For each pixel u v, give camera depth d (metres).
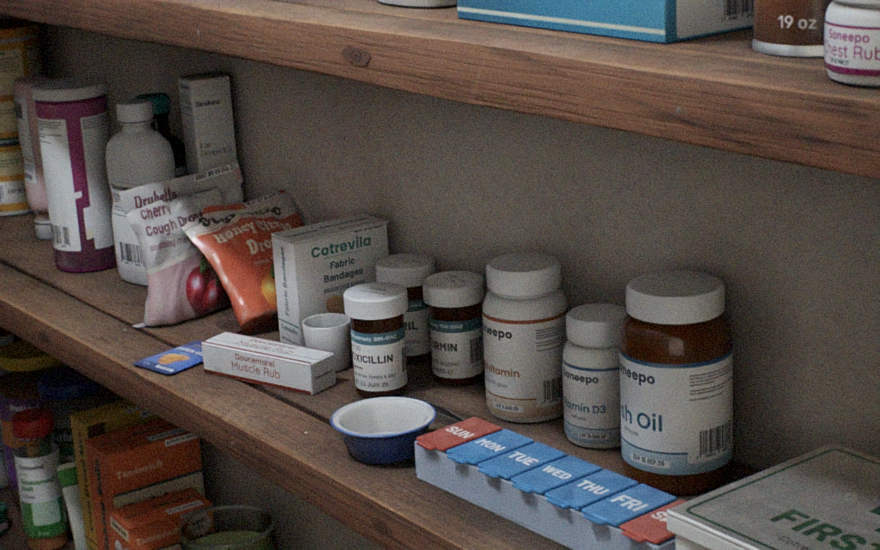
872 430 0.997
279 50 1.043
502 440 1.070
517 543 0.992
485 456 1.046
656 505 0.962
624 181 1.132
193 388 1.287
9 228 1.821
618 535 0.941
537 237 1.225
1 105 1.840
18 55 1.837
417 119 1.319
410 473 1.103
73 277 1.614
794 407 1.046
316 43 1.005
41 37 1.904
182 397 1.277
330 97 1.419
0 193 1.868
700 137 0.753
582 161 1.164
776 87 0.710
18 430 1.849
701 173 1.069
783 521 0.868
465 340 1.246
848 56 0.689
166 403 1.302
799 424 1.046
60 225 1.616
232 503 1.754
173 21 1.152
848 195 0.973
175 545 1.681
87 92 1.580
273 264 1.432
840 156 0.688
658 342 1.028
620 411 1.114
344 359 1.305
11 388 1.973
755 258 1.046
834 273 0.995
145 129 1.540
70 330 1.449
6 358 1.965
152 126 1.716
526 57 0.843
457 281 1.246
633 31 0.852
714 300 1.018
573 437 1.129
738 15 0.862
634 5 0.847
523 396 1.168
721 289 1.027
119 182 1.550
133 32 1.208
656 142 1.098
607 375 1.104
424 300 1.250
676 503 0.963
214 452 1.763
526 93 0.850
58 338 1.463
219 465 1.760
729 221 1.058
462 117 1.269
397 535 1.052
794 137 0.706
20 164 1.864
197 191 1.473
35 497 1.867
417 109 1.316
